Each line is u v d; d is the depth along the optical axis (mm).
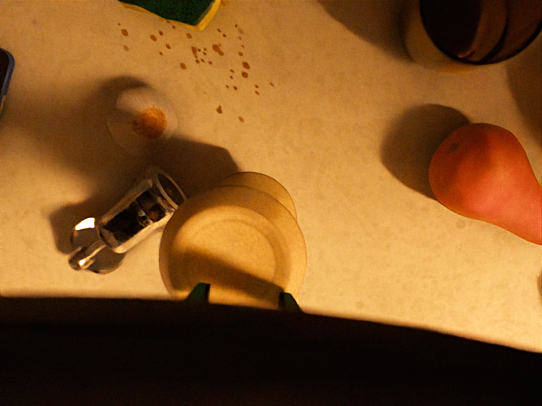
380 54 398
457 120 402
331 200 416
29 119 419
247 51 403
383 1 393
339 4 395
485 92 398
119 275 434
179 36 404
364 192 413
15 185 428
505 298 420
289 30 399
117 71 410
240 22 400
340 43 398
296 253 249
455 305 422
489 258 416
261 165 415
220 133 413
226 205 243
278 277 248
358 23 396
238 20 400
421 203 412
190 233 247
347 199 415
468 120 402
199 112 411
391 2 392
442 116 402
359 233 418
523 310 420
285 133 410
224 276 250
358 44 398
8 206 430
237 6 399
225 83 407
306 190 416
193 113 412
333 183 414
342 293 426
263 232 246
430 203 412
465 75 397
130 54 408
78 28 407
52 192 427
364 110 405
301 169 414
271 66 404
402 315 426
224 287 251
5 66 405
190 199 254
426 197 411
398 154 408
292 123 409
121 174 422
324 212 417
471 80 397
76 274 436
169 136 394
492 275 417
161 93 411
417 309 425
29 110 418
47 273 437
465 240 415
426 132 404
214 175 418
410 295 423
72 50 410
